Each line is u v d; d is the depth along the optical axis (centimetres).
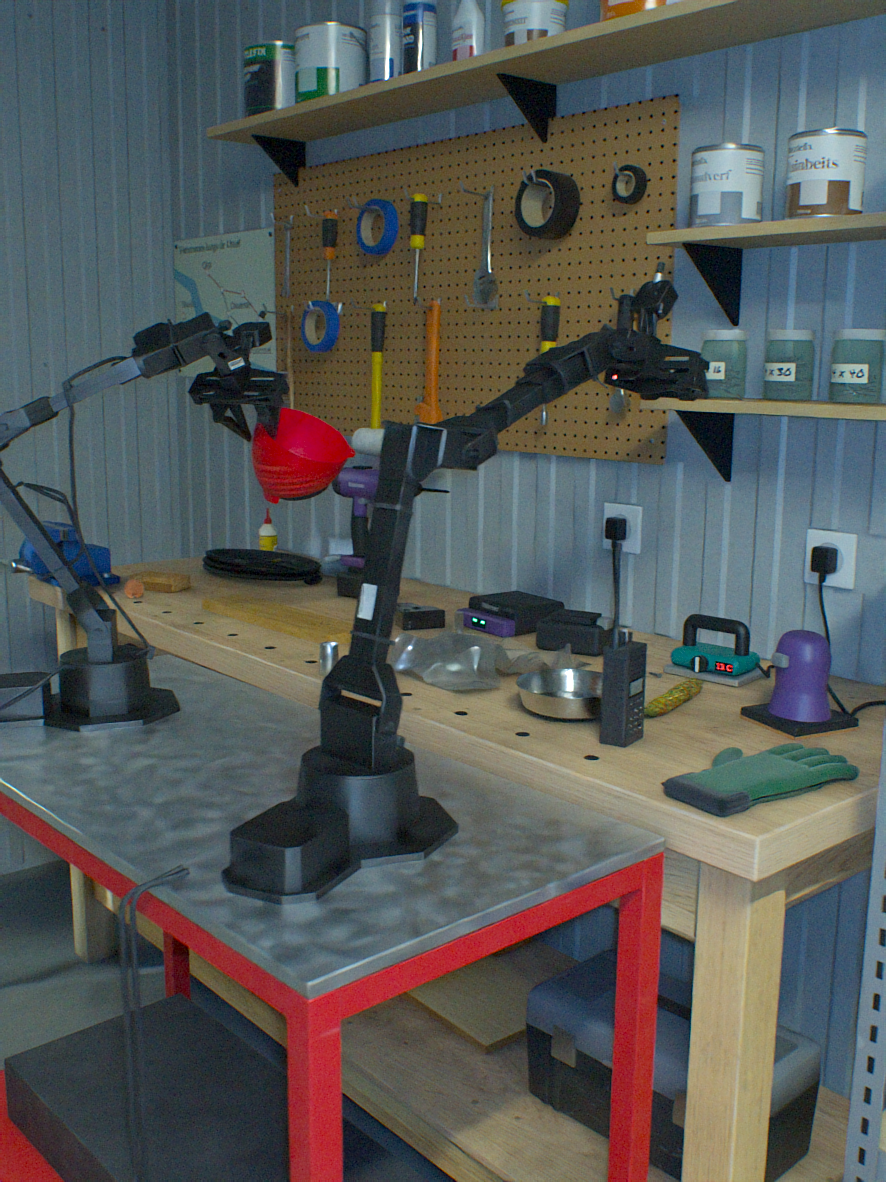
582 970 190.0
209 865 122.2
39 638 319.2
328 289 266.7
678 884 138.3
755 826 125.2
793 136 166.0
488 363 234.2
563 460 225.1
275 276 286.7
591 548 222.1
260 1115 169.7
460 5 214.8
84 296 313.3
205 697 182.4
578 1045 177.8
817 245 180.0
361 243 253.8
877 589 179.2
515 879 119.6
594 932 233.4
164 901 117.0
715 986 134.3
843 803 132.3
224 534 322.4
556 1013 180.6
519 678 167.0
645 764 144.2
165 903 117.5
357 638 129.4
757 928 131.1
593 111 206.7
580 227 212.1
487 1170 174.0
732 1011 132.9
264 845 114.1
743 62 185.0
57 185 303.9
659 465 207.8
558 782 143.4
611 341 147.7
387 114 242.7
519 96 209.8
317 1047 101.0
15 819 144.3
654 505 209.7
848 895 188.2
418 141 244.7
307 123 252.7
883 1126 135.6
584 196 210.6
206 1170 157.9
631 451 209.3
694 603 205.6
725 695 174.1
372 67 232.8
